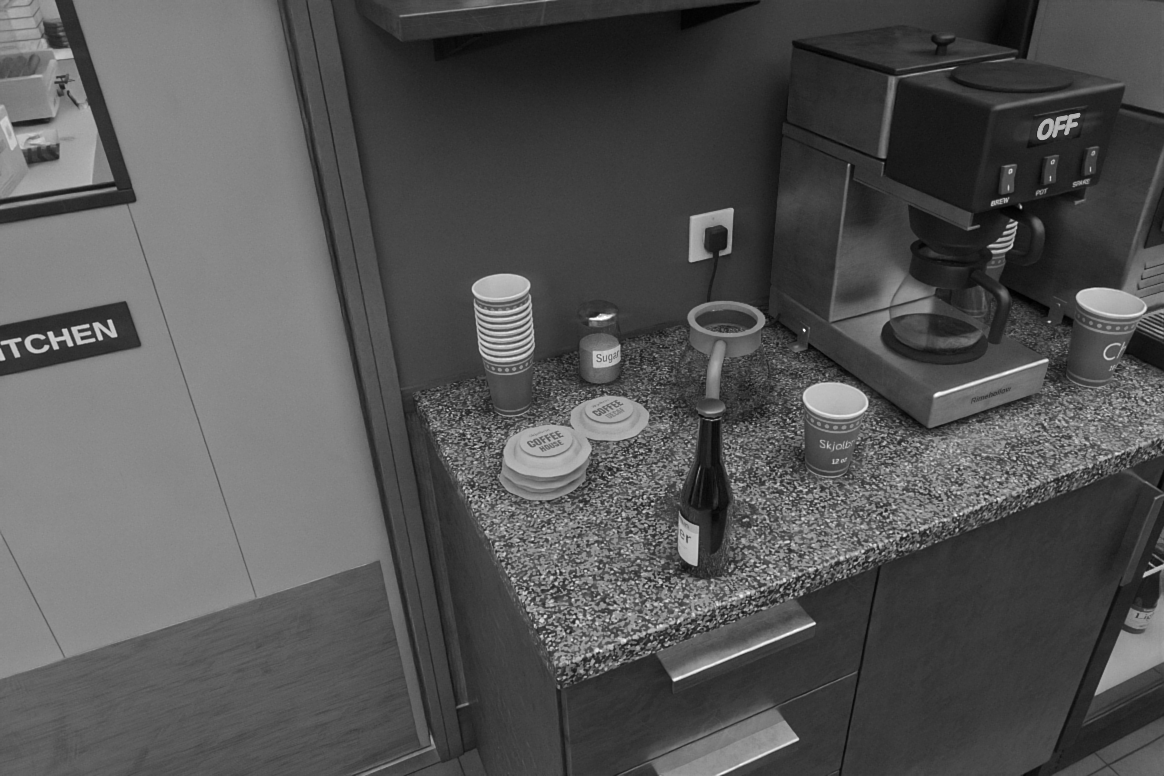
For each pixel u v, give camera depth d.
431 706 1.780
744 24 1.358
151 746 1.583
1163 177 1.321
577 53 1.270
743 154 1.471
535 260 1.404
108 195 1.129
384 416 1.412
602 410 1.322
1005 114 1.031
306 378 1.368
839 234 1.339
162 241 1.186
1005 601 1.332
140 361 1.250
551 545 1.100
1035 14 1.451
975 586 1.273
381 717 1.791
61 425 1.247
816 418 1.147
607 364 1.389
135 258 1.182
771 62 1.409
